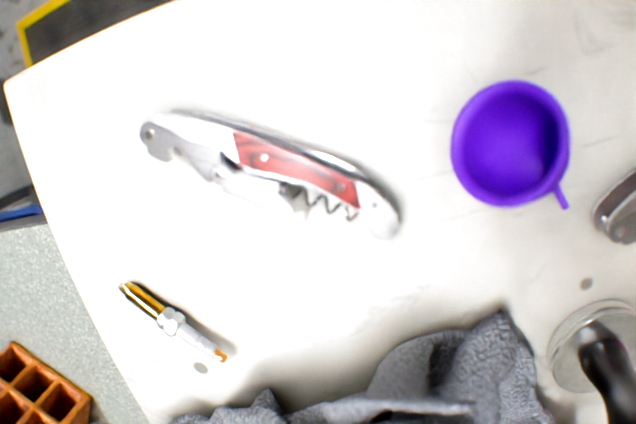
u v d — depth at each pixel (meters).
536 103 0.113
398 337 0.191
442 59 0.136
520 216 0.154
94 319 0.235
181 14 0.146
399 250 0.172
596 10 0.114
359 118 0.152
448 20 0.129
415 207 0.162
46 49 1.172
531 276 0.164
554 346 0.168
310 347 0.205
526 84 0.109
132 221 0.194
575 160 0.139
